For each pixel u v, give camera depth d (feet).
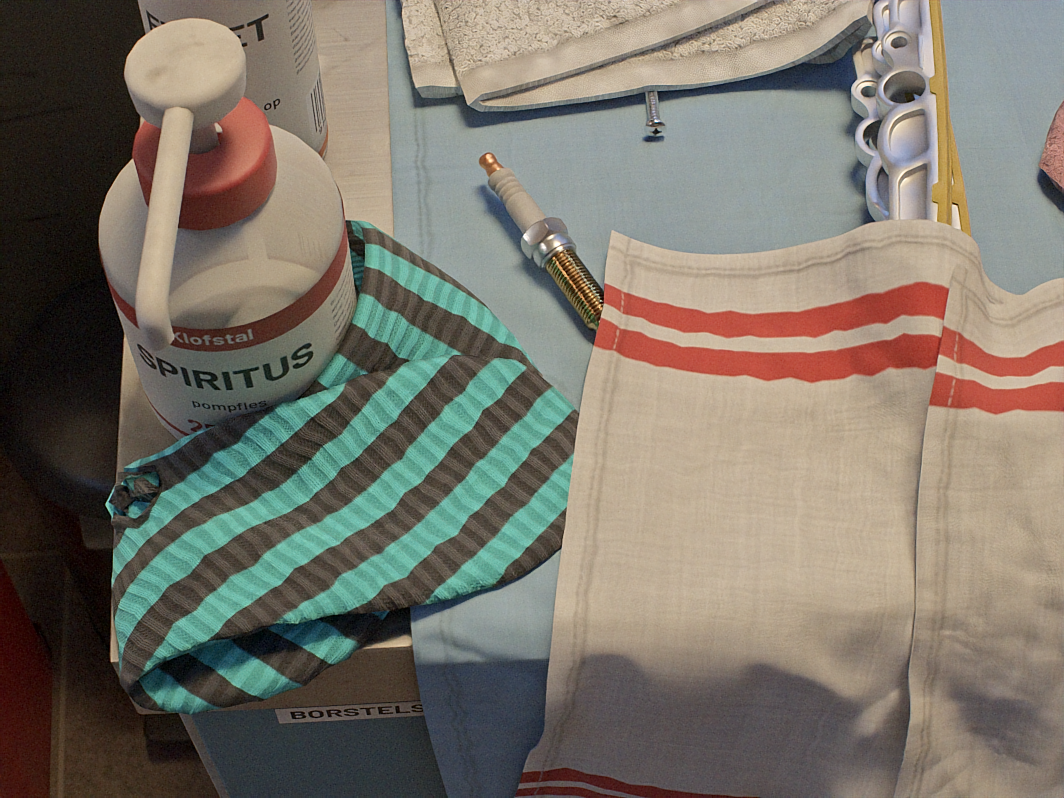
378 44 2.008
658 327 1.782
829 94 1.963
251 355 1.551
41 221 4.380
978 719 1.704
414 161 1.912
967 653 1.647
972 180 1.900
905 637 1.636
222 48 1.375
